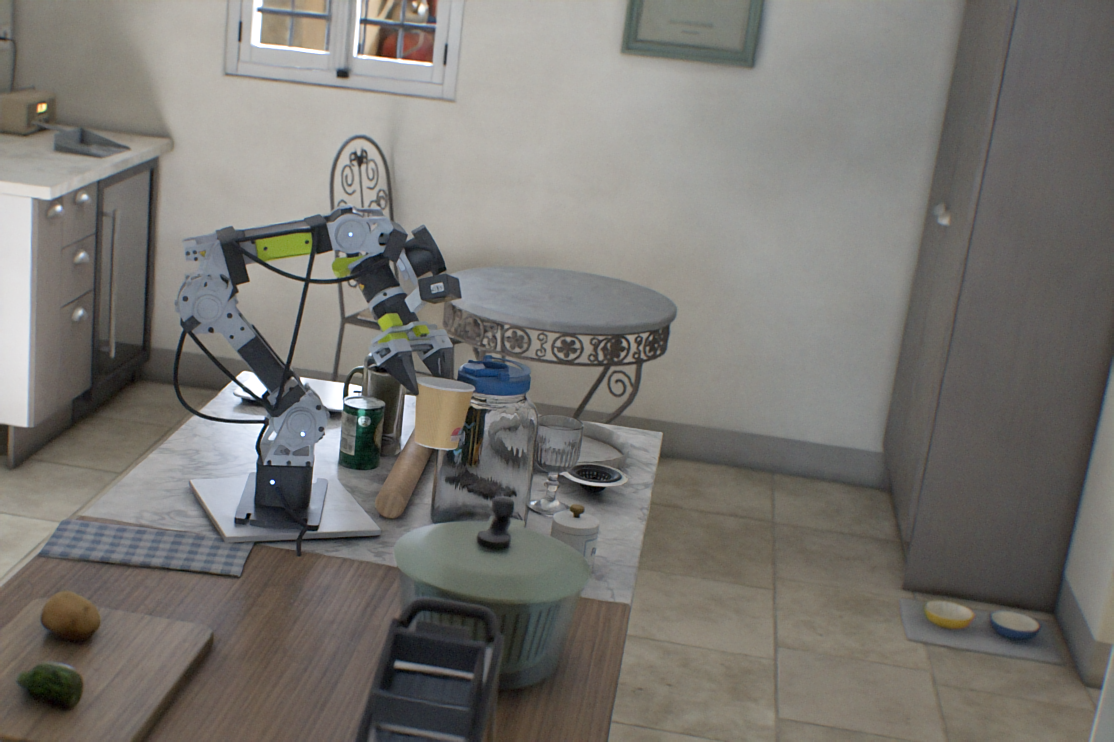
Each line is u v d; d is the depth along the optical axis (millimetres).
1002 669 4542
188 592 2319
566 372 6011
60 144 5562
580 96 5719
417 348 2524
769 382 5877
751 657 4469
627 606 2411
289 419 2549
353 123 5901
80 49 6018
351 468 2860
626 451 3040
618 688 4221
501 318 4703
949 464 4882
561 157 5792
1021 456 4835
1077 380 4742
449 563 2091
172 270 6194
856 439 5876
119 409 5974
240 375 3326
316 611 2298
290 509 2544
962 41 5331
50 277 5196
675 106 5667
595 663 2222
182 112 6011
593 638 2297
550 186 5829
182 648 2108
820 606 4844
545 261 5909
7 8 5965
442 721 1688
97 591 2295
